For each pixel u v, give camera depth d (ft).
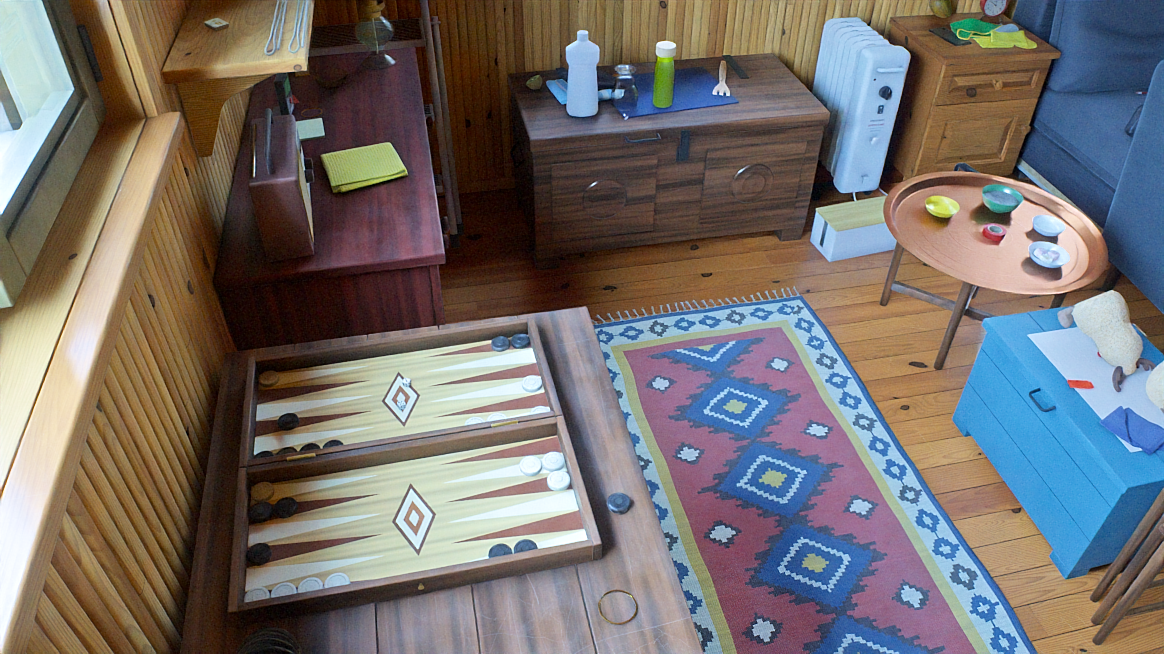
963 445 7.501
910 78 10.108
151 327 3.897
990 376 7.082
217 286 5.011
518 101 8.998
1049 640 6.047
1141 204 8.090
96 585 2.926
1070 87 9.811
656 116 8.732
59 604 2.635
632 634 3.490
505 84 9.926
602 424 4.389
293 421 4.333
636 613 3.564
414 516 3.917
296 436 4.290
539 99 9.027
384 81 7.076
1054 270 7.498
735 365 8.274
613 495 4.003
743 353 8.407
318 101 6.796
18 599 2.105
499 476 4.100
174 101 4.711
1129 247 8.384
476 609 3.577
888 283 8.800
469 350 4.788
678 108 8.840
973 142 10.164
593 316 8.860
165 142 3.941
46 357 2.800
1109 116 9.448
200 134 4.934
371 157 6.018
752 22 10.049
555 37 9.682
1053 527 6.503
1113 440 5.957
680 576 6.473
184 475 4.060
